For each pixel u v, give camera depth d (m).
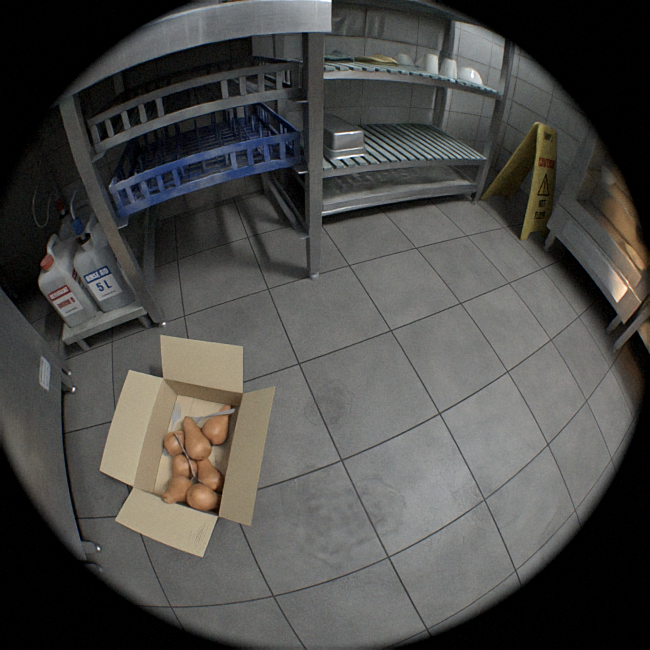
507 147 1.562
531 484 0.629
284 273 1.096
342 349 0.918
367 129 1.256
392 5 0.733
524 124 1.314
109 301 0.834
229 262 1.133
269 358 0.900
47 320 0.974
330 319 0.981
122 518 0.461
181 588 0.479
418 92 1.227
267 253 1.159
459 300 1.030
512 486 0.638
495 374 0.856
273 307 1.008
